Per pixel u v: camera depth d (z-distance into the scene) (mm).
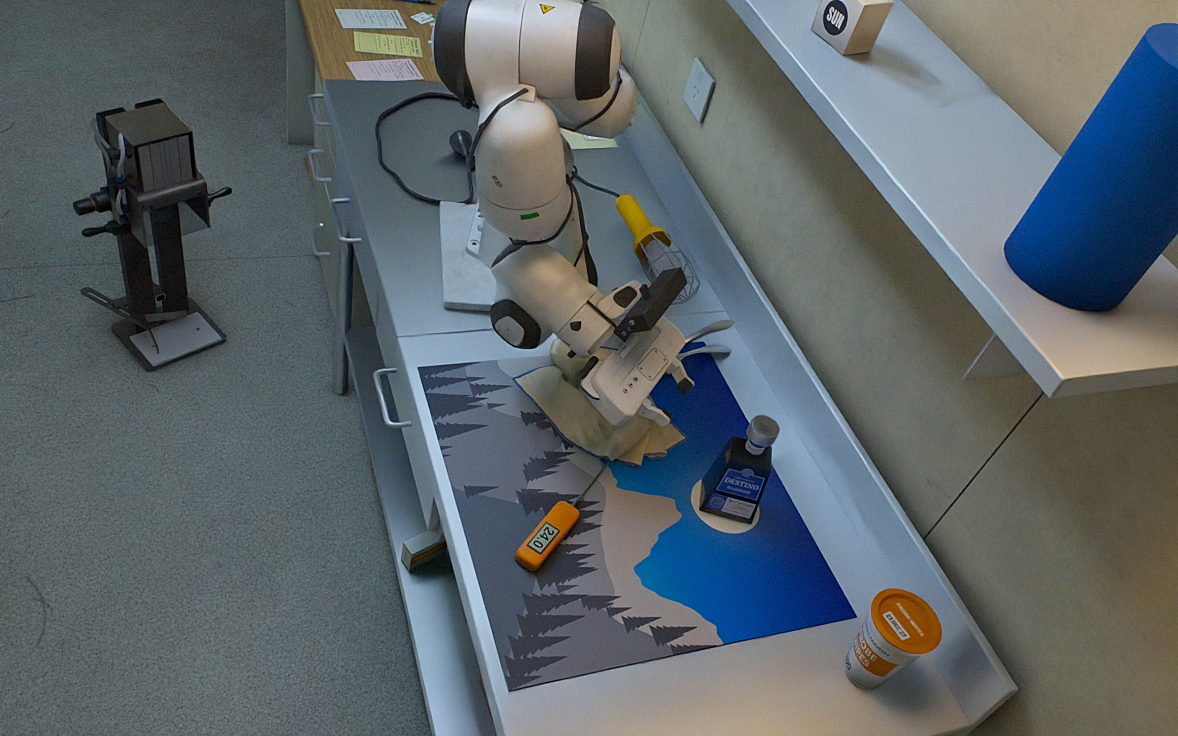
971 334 1255
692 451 1501
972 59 1214
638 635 1264
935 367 1321
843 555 1427
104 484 2289
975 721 1271
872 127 1064
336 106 1939
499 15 1113
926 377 1338
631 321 1233
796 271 1596
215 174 3124
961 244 941
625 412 1282
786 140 1591
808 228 1556
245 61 3589
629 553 1348
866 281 1436
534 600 1267
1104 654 1118
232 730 1971
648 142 1977
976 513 1278
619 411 1283
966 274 921
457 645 1938
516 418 1474
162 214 2295
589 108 1415
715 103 1787
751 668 1269
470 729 1830
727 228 1786
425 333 1563
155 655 2042
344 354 2509
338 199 1921
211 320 2683
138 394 2481
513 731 1148
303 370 2644
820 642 1318
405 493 2158
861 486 1437
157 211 2285
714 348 1648
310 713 2024
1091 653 1134
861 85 1126
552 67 1116
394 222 1734
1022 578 1218
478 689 1886
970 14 1211
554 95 1152
